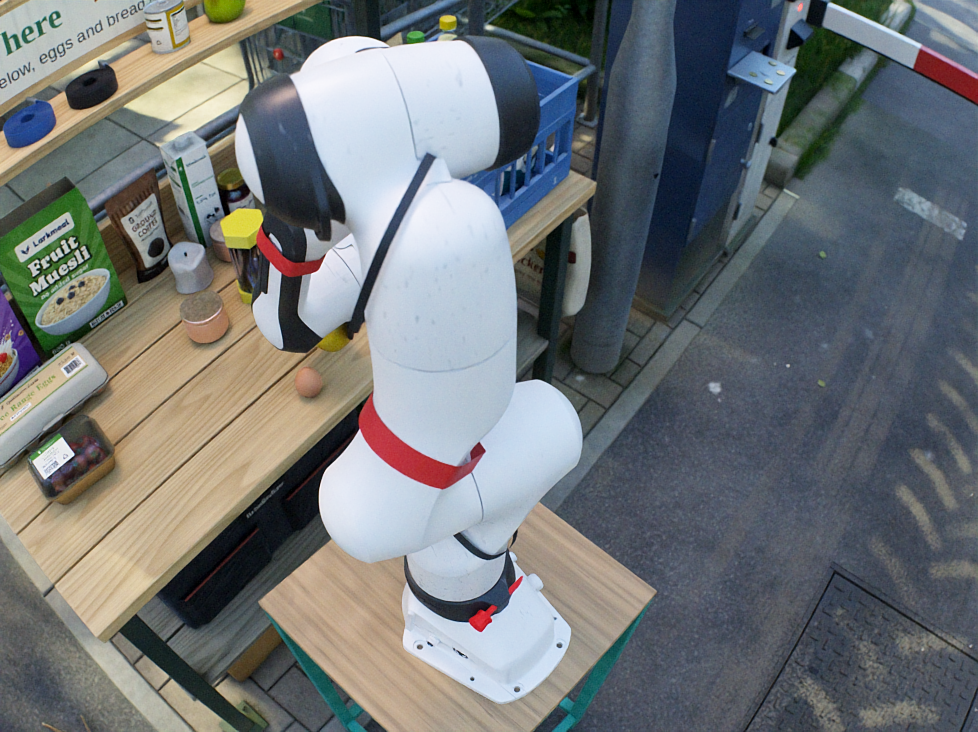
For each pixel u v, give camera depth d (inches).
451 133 19.45
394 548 25.74
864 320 95.96
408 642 36.52
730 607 71.34
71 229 44.20
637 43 57.67
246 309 51.40
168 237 55.93
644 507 78.60
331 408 46.34
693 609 71.34
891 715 62.92
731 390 88.24
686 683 66.56
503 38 134.17
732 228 100.67
